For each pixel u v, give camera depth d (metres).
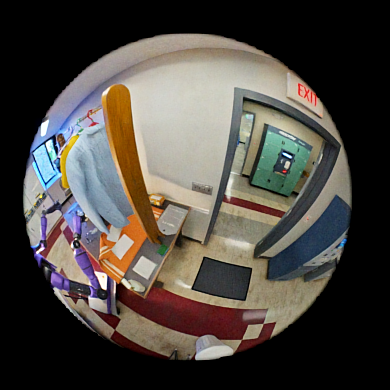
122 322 0.717
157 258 0.854
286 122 1.810
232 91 0.473
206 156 0.874
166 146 0.937
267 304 0.911
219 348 0.314
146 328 0.737
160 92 0.610
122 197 0.774
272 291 1.067
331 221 0.429
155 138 0.915
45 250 1.015
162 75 0.496
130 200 0.576
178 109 0.682
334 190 0.422
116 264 0.757
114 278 0.657
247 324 0.728
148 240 0.975
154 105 0.700
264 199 2.721
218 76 0.423
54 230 1.584
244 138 6.580
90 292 0.413
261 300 1.004
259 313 0.828
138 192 0.607
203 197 1.175
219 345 0.358
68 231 1.718
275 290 1.062
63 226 1.776
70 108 0.685
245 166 3.262
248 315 0.857
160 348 0.456
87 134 0.372
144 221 0.736
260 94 0.402
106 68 0.290
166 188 1.289
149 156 1.073
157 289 1.275
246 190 2.984
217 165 0.890
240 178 3.426
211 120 0.670
